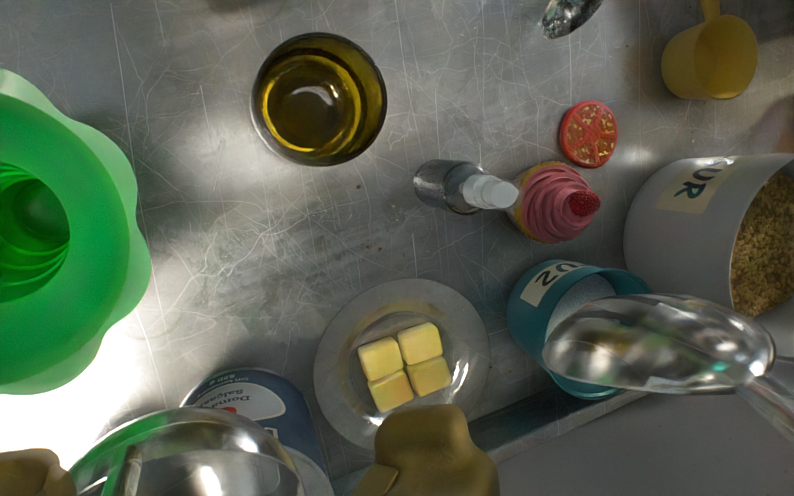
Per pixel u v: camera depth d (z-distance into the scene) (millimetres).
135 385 397
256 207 403
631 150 488
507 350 481
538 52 449
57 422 385
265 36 388
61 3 350
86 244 280
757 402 143
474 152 446
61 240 369
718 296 397
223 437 173
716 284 395
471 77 436
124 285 265
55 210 365
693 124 504
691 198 428
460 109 437
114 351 389
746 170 405
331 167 415
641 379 160
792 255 471
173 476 219
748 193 384
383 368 426
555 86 458
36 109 245
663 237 446
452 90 433
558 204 408
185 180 387
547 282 432
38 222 363
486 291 467
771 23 513
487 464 91
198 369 408
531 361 490
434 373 439
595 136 467
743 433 413
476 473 87
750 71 466
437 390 460
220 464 222
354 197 423
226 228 399
